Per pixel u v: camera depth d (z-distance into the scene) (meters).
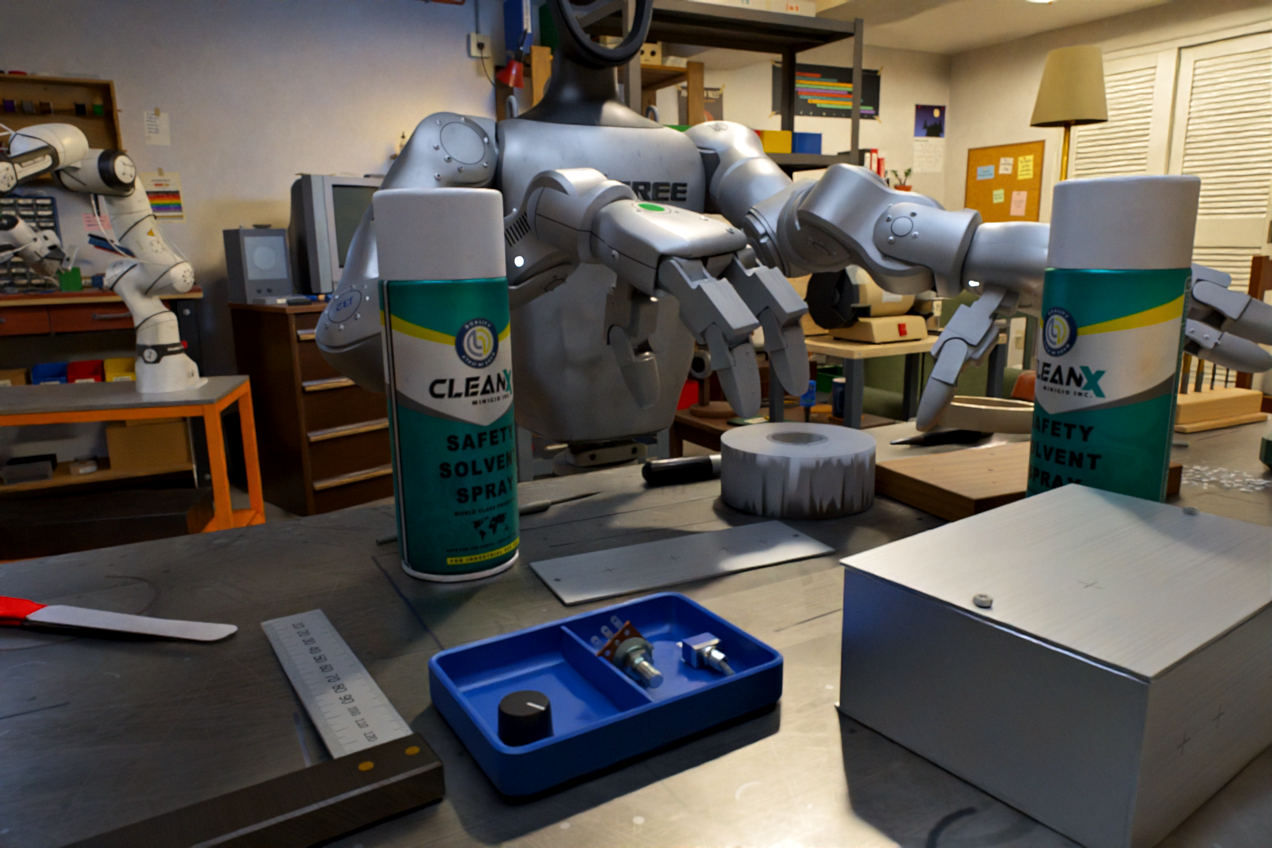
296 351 3.137
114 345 3.666
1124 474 0.403
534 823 0.248
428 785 0.255
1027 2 4.358
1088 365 0.400
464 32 4.123
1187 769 0.239
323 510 3.330
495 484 0.423
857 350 1.705
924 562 0.290
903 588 0.273
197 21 3.601
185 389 2.581
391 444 0.424
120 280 2.490
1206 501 0.530
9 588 0.425
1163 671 0.218
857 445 0.524
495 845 0.239
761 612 0.384
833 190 0.558
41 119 3.401
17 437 3.561
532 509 0.526
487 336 0.407
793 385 0.533
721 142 0.821
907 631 0.274
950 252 0.521
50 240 2.934
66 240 3.520
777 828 0.244
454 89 4.148
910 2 3.477
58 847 0.241
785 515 0.508
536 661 0.333
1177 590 0.265
